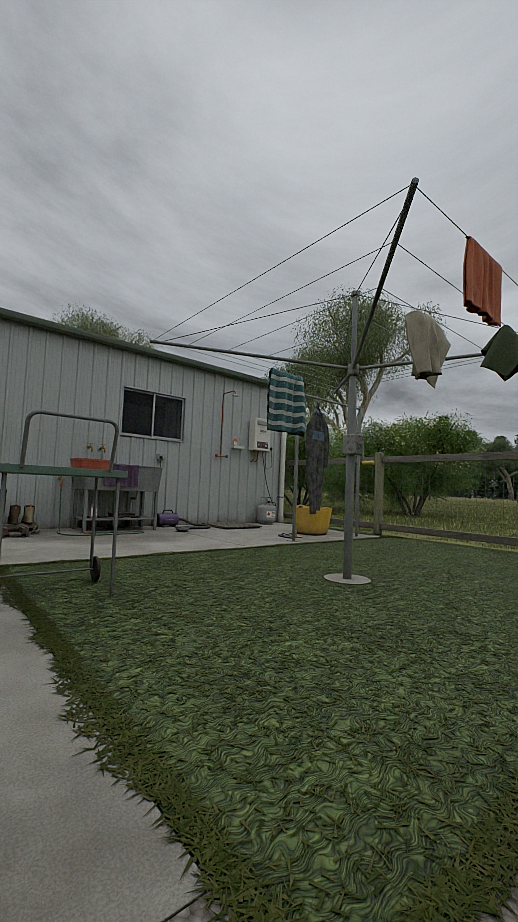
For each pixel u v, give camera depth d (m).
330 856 0.657
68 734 0.942
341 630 1.734
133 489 5.014
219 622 1.770
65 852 0.643
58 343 5.039
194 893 0.587
